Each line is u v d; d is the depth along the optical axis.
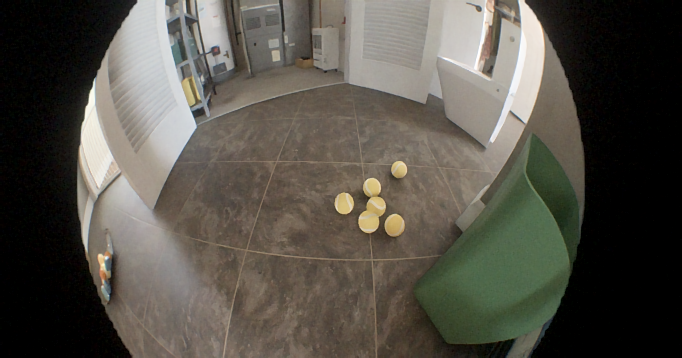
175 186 0.669
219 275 0.426
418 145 0.857
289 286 0.424
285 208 0.598
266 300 0.395
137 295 0.290
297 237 0.525
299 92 1.386
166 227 0.514
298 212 0.588
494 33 1.368
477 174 0.711
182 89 0.914
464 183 0.670
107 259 0.248
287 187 0.664
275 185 0.672
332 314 0.377
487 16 1.139
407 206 0.598
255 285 0.419
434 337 0.309
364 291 0.415
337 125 0.980
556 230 0.062
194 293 0.374
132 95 0.389
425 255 0.471
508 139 1.018
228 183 0.681
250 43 1.768
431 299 0.322
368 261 0.472
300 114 1.087
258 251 0.489
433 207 0.590
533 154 0.216
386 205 0.604
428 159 0.779
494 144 0.928
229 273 0.434
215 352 0.274
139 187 0.470
